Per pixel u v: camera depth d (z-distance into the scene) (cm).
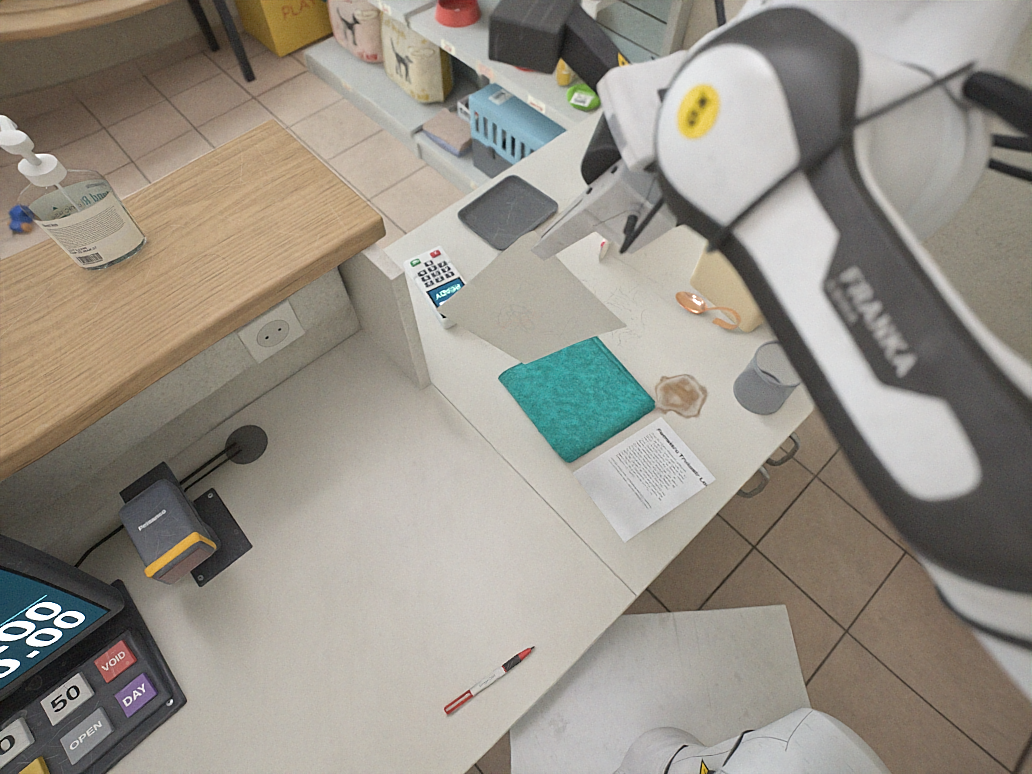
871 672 142.1
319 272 71.4
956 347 19.7
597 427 91.8
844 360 22.5
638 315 104.4
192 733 73.4
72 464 75.5
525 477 89.7
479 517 86.7
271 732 73.3
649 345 101.2
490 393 97.1
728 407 95.0
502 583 82.1
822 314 22.9
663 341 101.6
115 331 64.6
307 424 94.9
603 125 44.0
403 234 217.2
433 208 223.5
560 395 94.8
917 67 28.6
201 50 281.1
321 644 78.6
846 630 147.0
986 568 20.2
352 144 242.6
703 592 152.6
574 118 162.3
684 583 153.8
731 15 145.0
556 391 95.2
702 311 103.6
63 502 82.5
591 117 131.7
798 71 22.6
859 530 159.4
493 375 98.8
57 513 83.1
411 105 235.7
